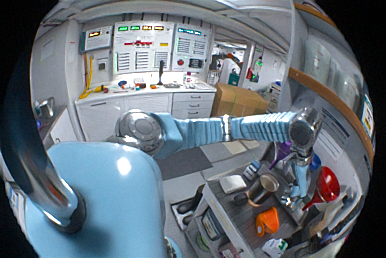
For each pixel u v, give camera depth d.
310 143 0.166
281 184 0.504
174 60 1.708
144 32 1.277
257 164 0.484
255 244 0.299
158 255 0.074
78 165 0.088
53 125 0.728
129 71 1.550
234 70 5.770
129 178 0.101
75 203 0.052
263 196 0.378
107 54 1.350
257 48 2.161
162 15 1.228
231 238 0.384
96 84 1.527
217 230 0.576
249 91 2.346
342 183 0.202
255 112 2.103
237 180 0.493
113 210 0.073
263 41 1.738
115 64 1.400
